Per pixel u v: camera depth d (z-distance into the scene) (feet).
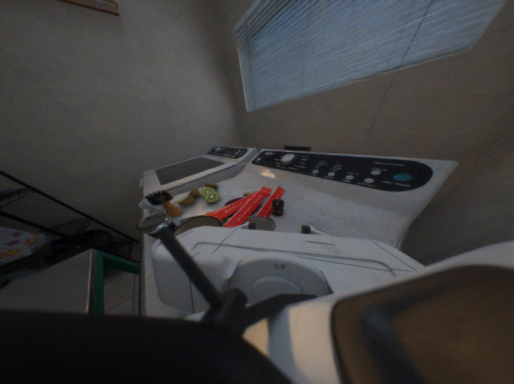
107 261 1.361
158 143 3.423
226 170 2.413
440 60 1.387
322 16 1.962
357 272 0.233
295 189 1.424
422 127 1.724
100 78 2.391
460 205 1.377
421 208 0.828
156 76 2.799
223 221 1.073
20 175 2.398
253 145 4.638
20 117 2.121
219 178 2.399
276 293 0.226
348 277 0.220
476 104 1.382
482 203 1.131
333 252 0.299
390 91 1.745
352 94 2.030
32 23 1.831
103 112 2.611
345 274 0.227
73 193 2.935
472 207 1.202
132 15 2.265
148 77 2.737
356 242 0.351
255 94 3.626
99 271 1.125
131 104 2.785
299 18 1.982
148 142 3.286
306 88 2.468
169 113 3.247
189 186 2.109
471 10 1.165
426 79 1.507
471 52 1.257
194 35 2.832
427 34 1.362
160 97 3.002
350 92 2.033
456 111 1.487
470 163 1.616
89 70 2.282
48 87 2.136
